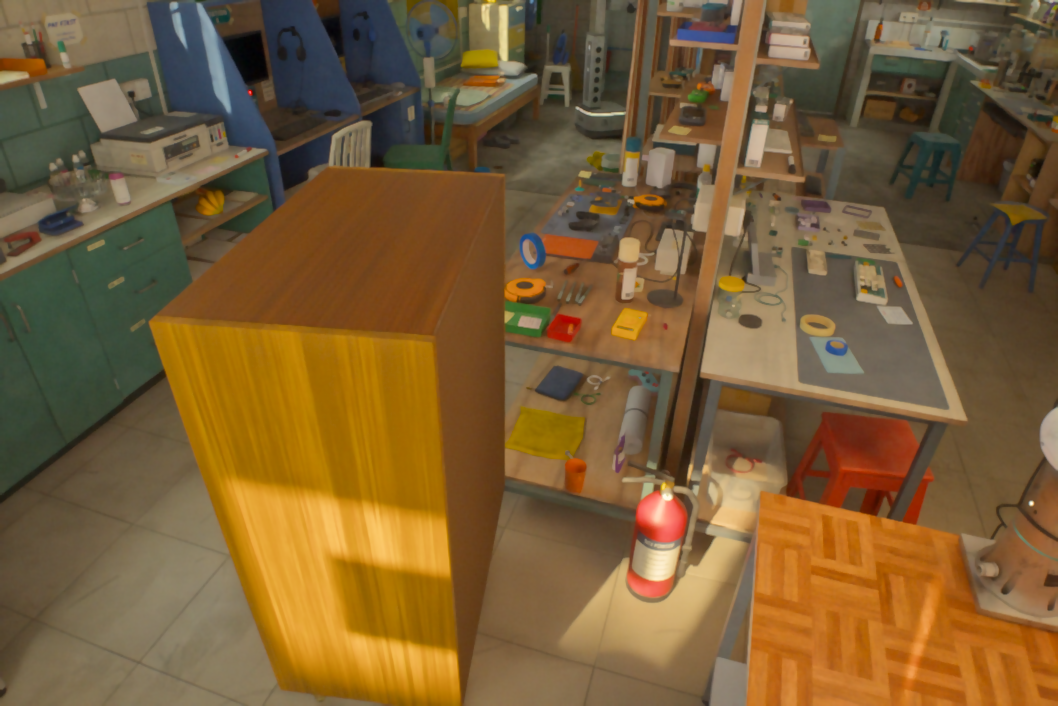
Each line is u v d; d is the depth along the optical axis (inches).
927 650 41.25
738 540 79.75
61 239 89.43
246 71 143.14
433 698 58.34
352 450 42.48
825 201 109.21
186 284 112.60
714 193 73.54
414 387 39.13
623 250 75.73
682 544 76.03
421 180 60.15
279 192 133.28
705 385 104.35
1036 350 128.60
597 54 233.61
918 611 43.71
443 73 248.05
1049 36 208.38
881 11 267.38
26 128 103.47
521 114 276.56
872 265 87.35
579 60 314.64
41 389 89.59
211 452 43.99
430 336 37.75
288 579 50.84
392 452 42.21
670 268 86.35
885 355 70.88
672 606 78.30
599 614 77.23
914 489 68.32
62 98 108.40
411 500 44.46
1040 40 207.65
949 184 198.43
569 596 79.25
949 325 136.14
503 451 79.09
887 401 64.09
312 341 38.06
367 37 178.56
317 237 49.05
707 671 71.35
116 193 98.68
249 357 39.19
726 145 70.39
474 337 51.54
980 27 259.41
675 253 85.05
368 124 137.40
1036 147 170.46
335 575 49.90
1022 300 146.62
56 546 83.02
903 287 84.71
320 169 142.82
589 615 77.09
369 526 46.37
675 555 74.72
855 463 73.87
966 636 42.08
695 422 107.60
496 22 256.52
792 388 65.66
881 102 271.04
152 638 72.77
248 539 48.66
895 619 43.19
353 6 175.14
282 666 58.14
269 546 48.84
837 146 109.02
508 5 254.16
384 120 179.41
